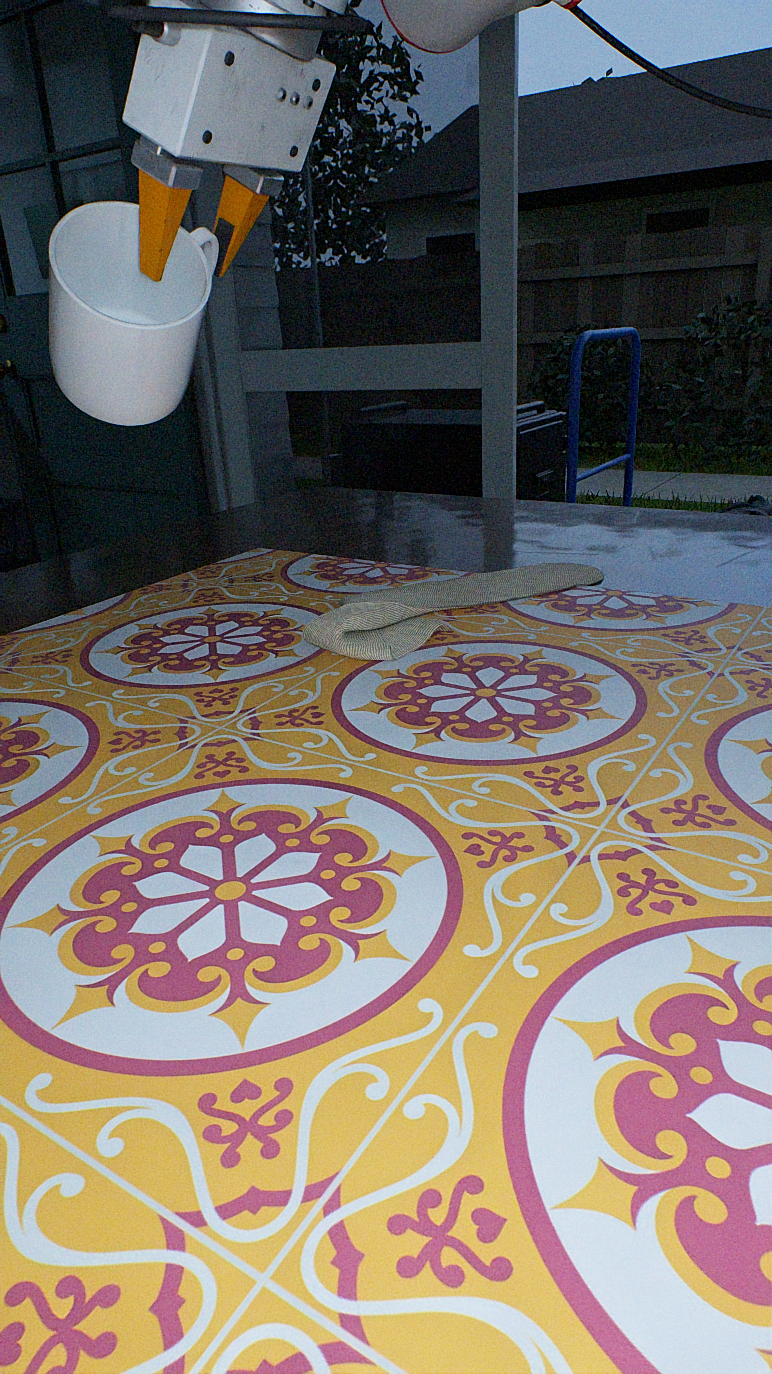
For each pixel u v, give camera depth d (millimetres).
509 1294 217
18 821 444
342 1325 212
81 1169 256
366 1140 260
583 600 741
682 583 776
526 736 506
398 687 583
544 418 2700
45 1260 231
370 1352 206
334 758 492
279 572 876
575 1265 223
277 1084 281
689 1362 201
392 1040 296
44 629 739
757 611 692
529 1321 211
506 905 361
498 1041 293
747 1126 258
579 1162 250
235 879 387
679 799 432
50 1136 267
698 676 576
